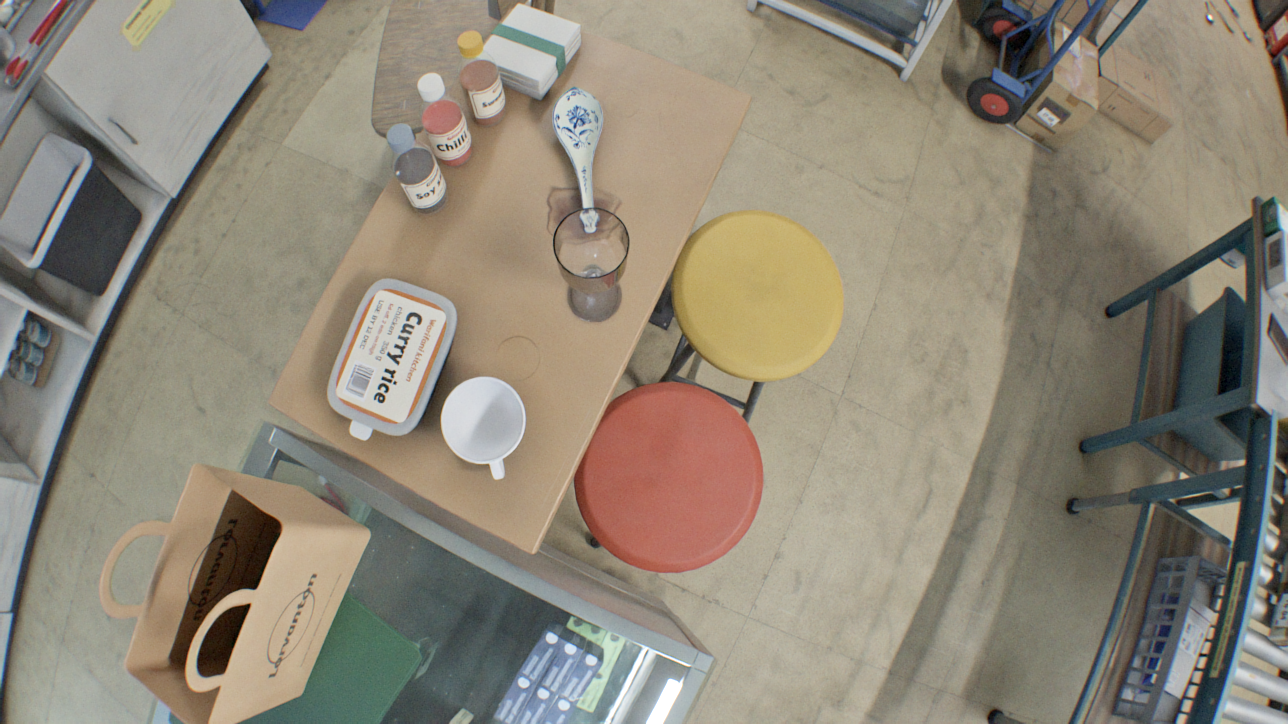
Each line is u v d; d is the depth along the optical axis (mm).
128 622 1566
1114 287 1866
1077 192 1947
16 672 1474
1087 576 1642
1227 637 837
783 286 1179
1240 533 927
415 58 1503
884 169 1935
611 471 1101
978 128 1989
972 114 2002
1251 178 2035
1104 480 1713
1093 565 1650
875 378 1781
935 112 1996
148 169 1608
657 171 918
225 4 1578
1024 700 1557
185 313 1800
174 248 1851
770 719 1565
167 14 1381
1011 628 1612
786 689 1585
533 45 911
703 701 1578
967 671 1586
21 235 1453
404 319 815
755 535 1681
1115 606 1266
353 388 794
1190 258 1397
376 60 2011
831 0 2100
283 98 1980
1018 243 1890
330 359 850
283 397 837
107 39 1218
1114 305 1791
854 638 1616
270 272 1832
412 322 814
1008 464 1726
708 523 1082
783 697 1579
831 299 1175
